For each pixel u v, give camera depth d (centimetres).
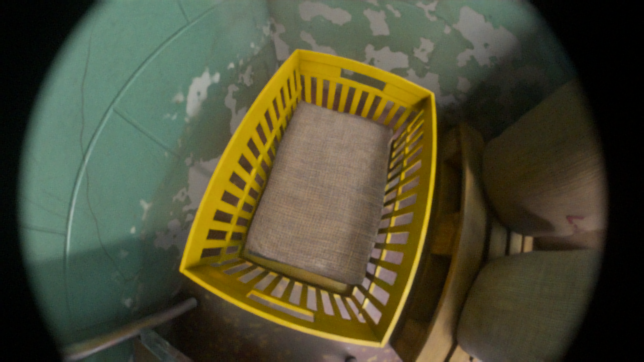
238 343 39.8
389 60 36.9
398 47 31.5
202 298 42.6
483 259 33.1
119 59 8.1
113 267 16.8
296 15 30.3
